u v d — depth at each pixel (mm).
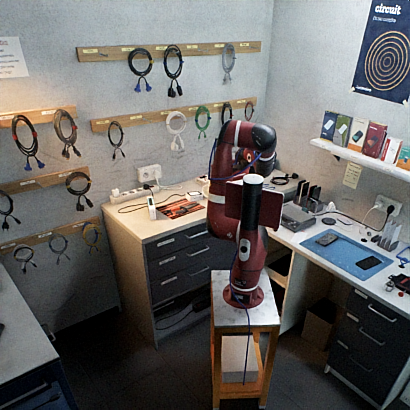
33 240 2043
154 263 2085
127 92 1979
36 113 1737
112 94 1934
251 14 2213
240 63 2339
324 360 2509
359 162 2086
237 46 2239
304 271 2409
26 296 2214
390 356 1921
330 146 2179
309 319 2521
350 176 2329
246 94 2494
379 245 2160
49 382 1415
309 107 2365
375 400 2137
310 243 2152
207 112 2246
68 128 1882
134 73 1901
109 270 2513
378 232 2296
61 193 2030
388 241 2118
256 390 2034
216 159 1559
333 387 2339
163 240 2039
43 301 2307
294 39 2258
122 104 1994
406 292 1828
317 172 2517
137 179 2290
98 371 2351
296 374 2405
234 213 1579
